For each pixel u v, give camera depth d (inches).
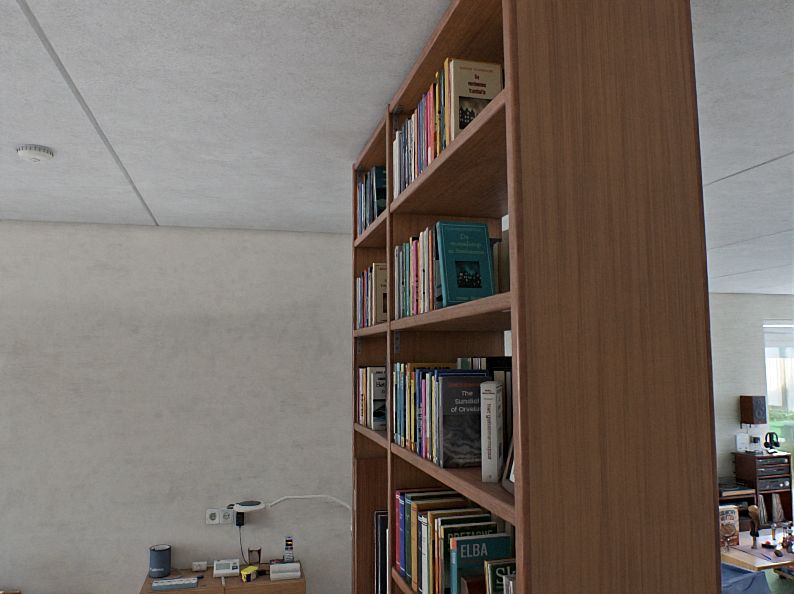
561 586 35.06
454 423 50.51
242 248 140.34
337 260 145.43
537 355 36.06
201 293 137.20
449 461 50.10
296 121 76.78
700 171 40.17
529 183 37.01
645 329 38.00
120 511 128.89
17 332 127.35
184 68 62.29
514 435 36.08
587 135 38.32
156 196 111.53
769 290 279.42
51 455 126.71
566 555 35.32
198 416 134.56
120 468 129.71
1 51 58.00
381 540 81.46
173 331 134.99
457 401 50.75
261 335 139.52
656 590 36.51
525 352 35.89
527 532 34.87
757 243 161.51
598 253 37.70
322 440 140.58
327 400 141.73
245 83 65.94
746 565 177.91
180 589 118.97
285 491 137.52
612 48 39.42
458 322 52.42
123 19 52.97
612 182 38.43
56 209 120.29
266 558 135.14
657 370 37.94
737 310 289.00
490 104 40.92
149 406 132.31
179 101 70.34
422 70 59.09
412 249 60.36
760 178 101.96
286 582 123.18
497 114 40.65
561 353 36.45
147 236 135.54
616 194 38.42
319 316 143.13
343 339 143.98
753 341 289.60
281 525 136.59
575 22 38.92
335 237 145.84
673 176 39.60
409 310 60.99
